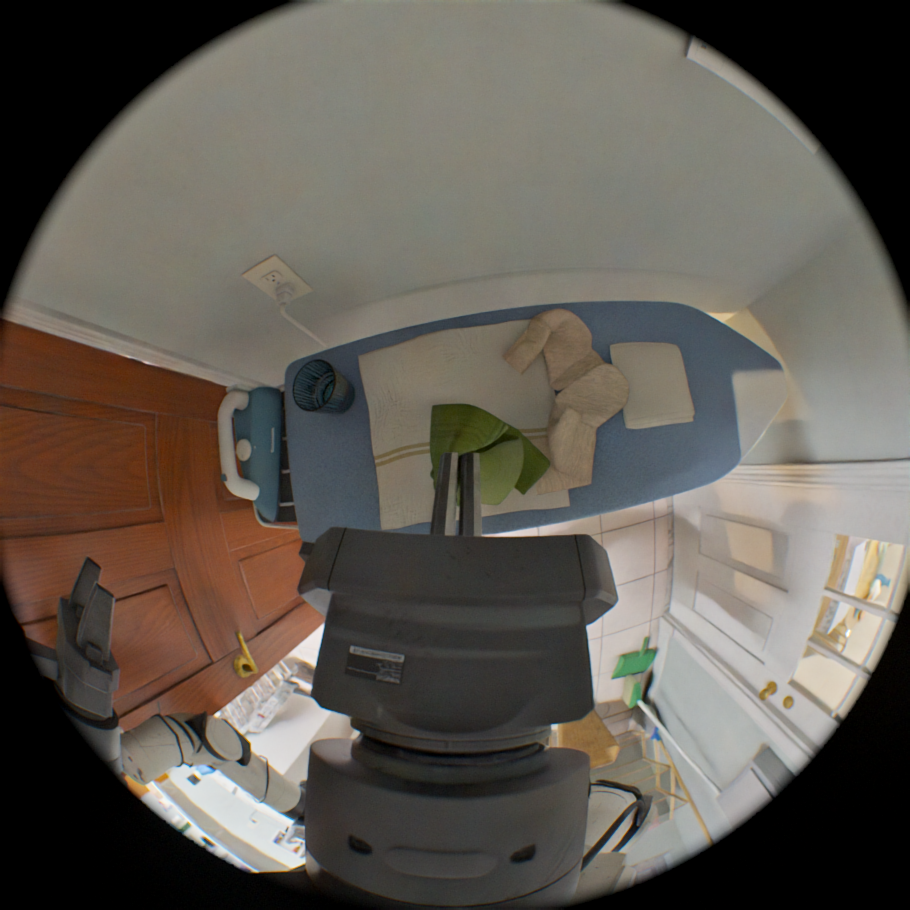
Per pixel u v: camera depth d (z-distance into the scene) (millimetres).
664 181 193
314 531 498
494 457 209
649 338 442
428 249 371
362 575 82
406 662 64
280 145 128
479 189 259
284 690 1042
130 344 269
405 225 311
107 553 202
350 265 371
